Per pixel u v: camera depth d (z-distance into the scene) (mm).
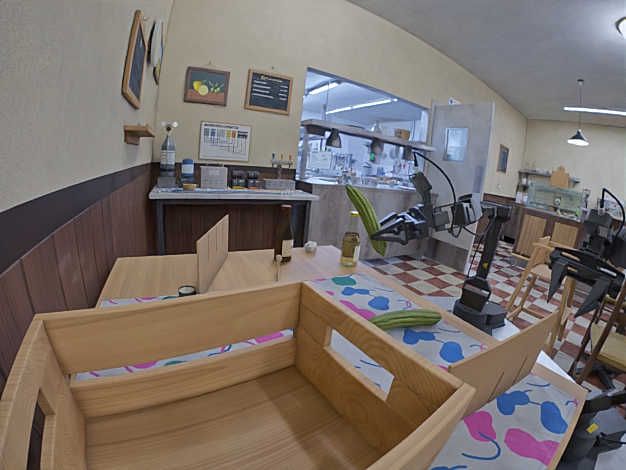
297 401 300
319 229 2427
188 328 256
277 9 1966
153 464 177
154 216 1979
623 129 3037
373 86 2684
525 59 2511
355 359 406
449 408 148
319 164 4688
